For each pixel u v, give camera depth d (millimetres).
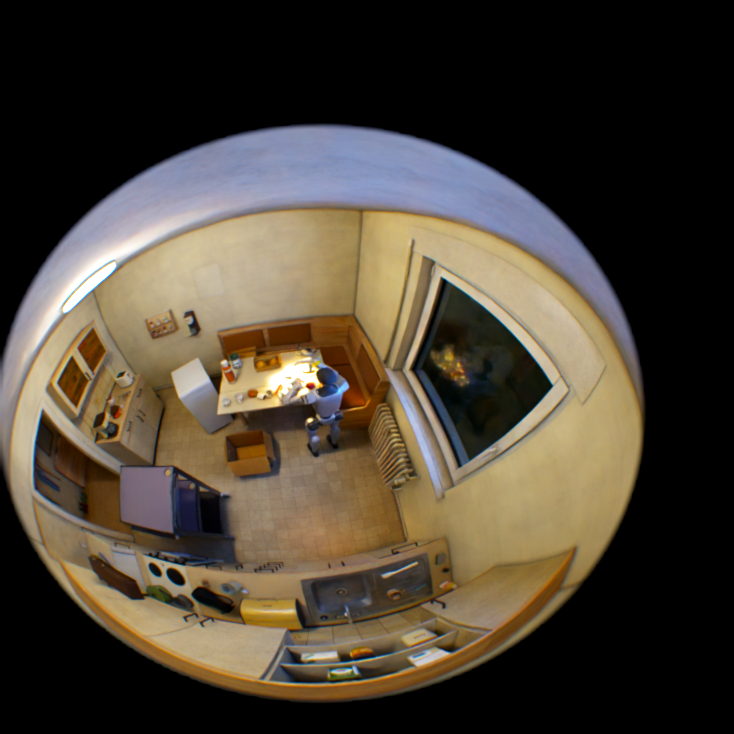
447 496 1243
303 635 617
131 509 1069
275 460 2477
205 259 1562
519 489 608
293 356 2373
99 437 1617
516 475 645
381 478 2345
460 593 480
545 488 437
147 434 2269
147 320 1970
